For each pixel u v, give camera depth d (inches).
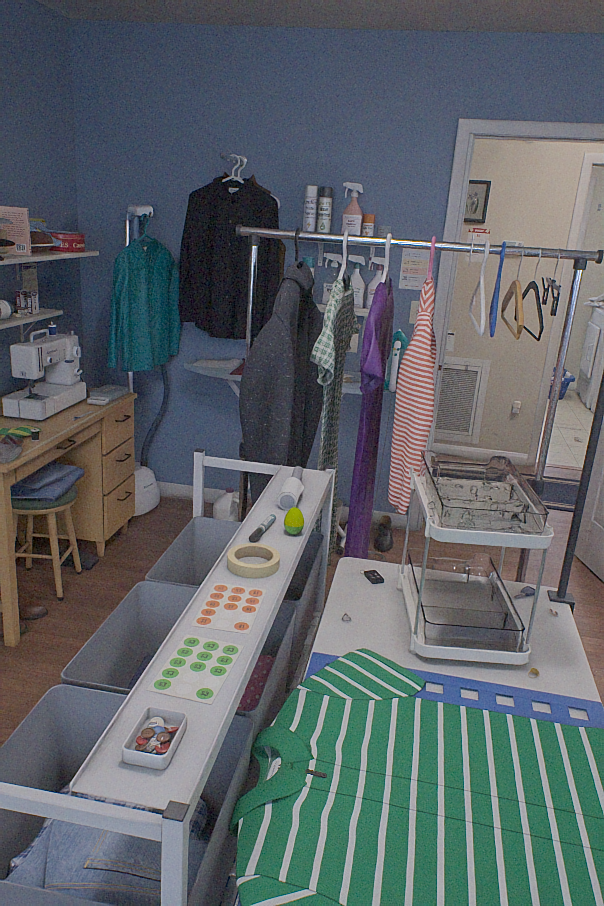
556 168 180.37
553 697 58.00
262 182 140.95
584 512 146.69
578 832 45.21
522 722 54.62
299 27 131.47
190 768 35.46
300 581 80.21
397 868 41.83
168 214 146.39
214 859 41.86
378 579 74.02
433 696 57.01
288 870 41.17
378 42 129.79
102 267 152.53
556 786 48.72
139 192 146.15
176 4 122.55
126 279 131.35
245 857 41.74
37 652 107.25
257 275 140.38
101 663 59.38
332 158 137.16
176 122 140.59
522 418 201.03
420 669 60.65
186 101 139.06
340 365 85.68
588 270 286.81
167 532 148.28
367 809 45.67
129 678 65.52
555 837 44.70
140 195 146.29
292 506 65.81
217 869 43.61
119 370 159.14
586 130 127.40
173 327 149.21
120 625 62.53
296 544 59.59
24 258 107.76
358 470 81.72
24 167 129.57
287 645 61.38
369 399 77.61
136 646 66.52
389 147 134.68
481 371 199.65
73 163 146.01
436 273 139.99
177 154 142.41
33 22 127.60
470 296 193.58
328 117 135.10
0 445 99.46
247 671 43.05
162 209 146.31
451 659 62.33
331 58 132.00
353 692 56.51
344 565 77.44
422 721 53.85
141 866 44.02
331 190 135.71
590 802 47.61
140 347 139.40
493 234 187.75
